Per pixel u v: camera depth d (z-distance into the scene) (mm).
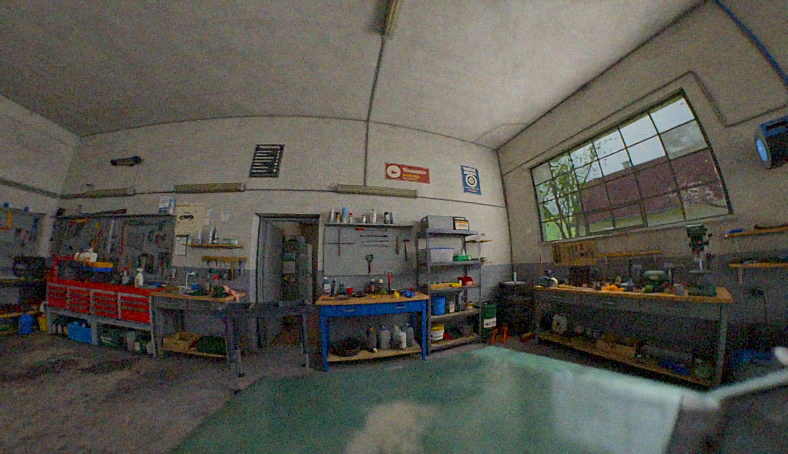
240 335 1961
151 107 1461
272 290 2683
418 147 3096
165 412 673
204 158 2060
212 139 2115
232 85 1693
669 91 790
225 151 2175
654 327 1074
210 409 886
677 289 749
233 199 2161
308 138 2580
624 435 184
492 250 3247
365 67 1850
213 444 243
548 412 351
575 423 278
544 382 508
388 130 2983
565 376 506
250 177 2262
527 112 2450
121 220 1481
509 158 3347
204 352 1468
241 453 244
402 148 3005
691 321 755
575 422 281
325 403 521
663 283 976
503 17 1135
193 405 853
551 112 2289
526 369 645
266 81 1797
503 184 3570
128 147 1576
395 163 2925
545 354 1828
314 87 2065
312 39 1390
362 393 602
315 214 2509
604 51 1121
